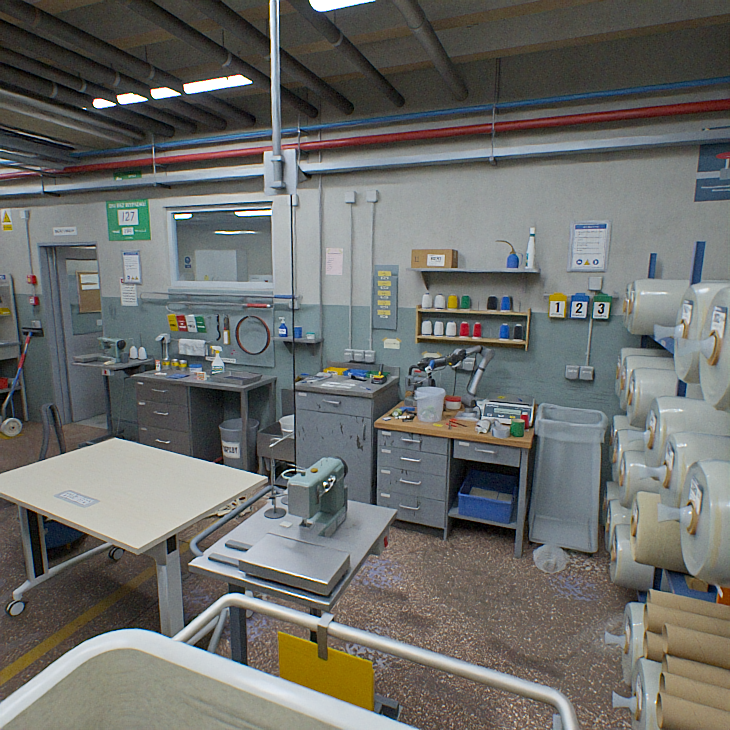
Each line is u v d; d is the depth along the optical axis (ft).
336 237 12.860
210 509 7.017
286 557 4.509
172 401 13.907
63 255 17.878
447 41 10.081
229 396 15.064
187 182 14.077
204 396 14.297
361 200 12.436
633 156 10.074
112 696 3.391
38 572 8.539
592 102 10.192
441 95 11.296
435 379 12.468
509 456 9.821
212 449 14.817
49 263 17.518
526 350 11.144
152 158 14.180
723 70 9.302
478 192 11.336
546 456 11.730
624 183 10.211
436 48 8.669
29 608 8.476
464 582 9.298
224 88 12.246
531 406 10.624
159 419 14.212
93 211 15.939
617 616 8.410
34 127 13.010
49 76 10.049
